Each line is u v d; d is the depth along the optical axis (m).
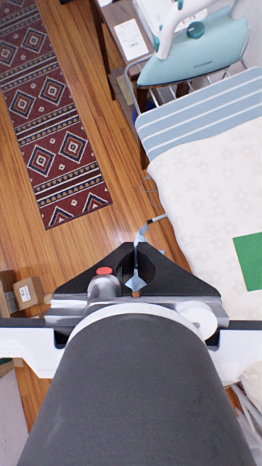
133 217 1.344
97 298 0.068
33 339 0.072
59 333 0.078
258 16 0.467
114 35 0.634
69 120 1.488
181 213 0.412
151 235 1.315
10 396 1.177
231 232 0.400
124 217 1.350
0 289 1.111
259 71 0.445
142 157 1.198
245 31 0.402
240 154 0.421
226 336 0.072
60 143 1.468
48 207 1.408
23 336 0.073
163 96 1.204
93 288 0.078
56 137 1.478
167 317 0.056
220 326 0.077
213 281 0.390
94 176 1.406
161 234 1.310
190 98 0.452
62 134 1.477
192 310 0.061
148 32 0.596
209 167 0.423
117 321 0.053
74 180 1.417
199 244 0.400
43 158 1.465
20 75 1.587
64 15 1.634
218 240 0.401
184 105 0.451
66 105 1.508
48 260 1.360
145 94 0.731
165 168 0.430
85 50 1.567
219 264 0.393
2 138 1.529
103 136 1.449
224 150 0.425
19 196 1.447
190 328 0.058
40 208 1.412
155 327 0.050
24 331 0.076
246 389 0.389
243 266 0.389
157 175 0.441
